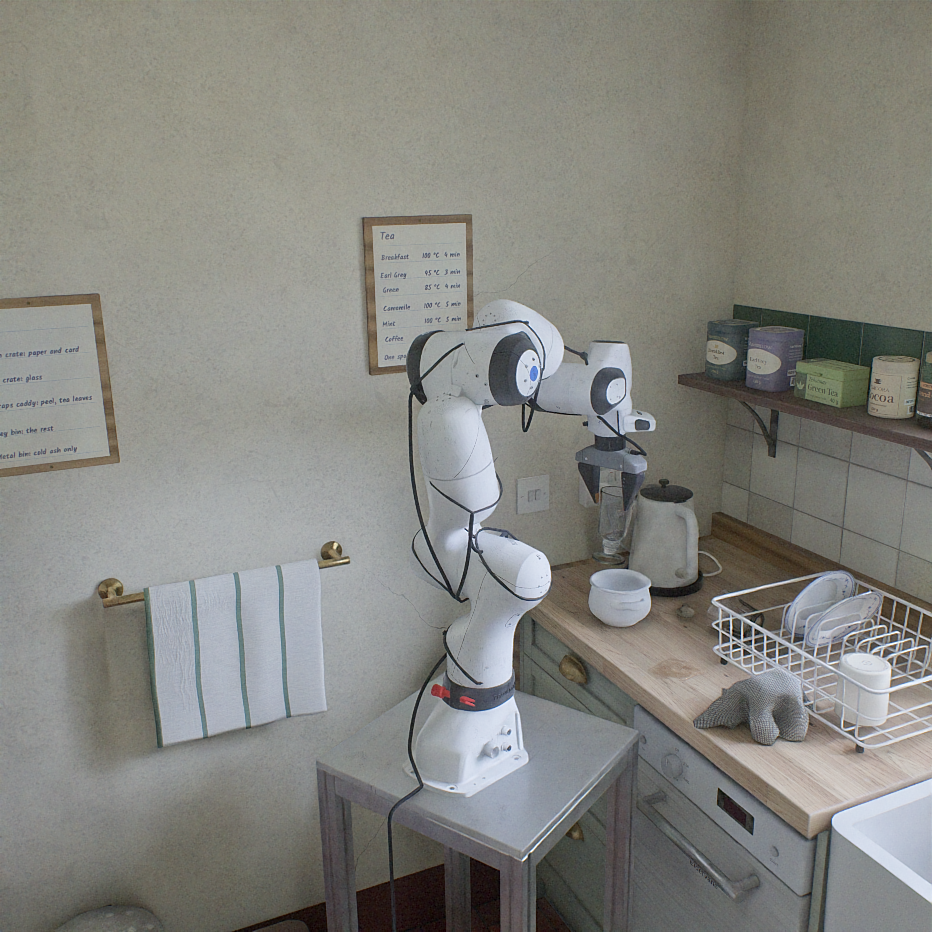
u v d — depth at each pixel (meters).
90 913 1.944
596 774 1.553
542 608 2.064
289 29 1.754
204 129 1.736
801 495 2.205
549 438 2.209
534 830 1.419
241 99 1.749
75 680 1.887
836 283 2.027
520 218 2.041
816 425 2.134
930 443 1.626
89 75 1.638
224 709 1.935
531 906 1.426
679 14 2.078
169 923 2.108
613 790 1.691
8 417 1.705
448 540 1.496
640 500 2.128
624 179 2.122
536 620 2.091
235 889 2.157
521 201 2.032
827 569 2.120
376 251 1.912
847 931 1.360
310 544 2.025
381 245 1.913
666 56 2.090
